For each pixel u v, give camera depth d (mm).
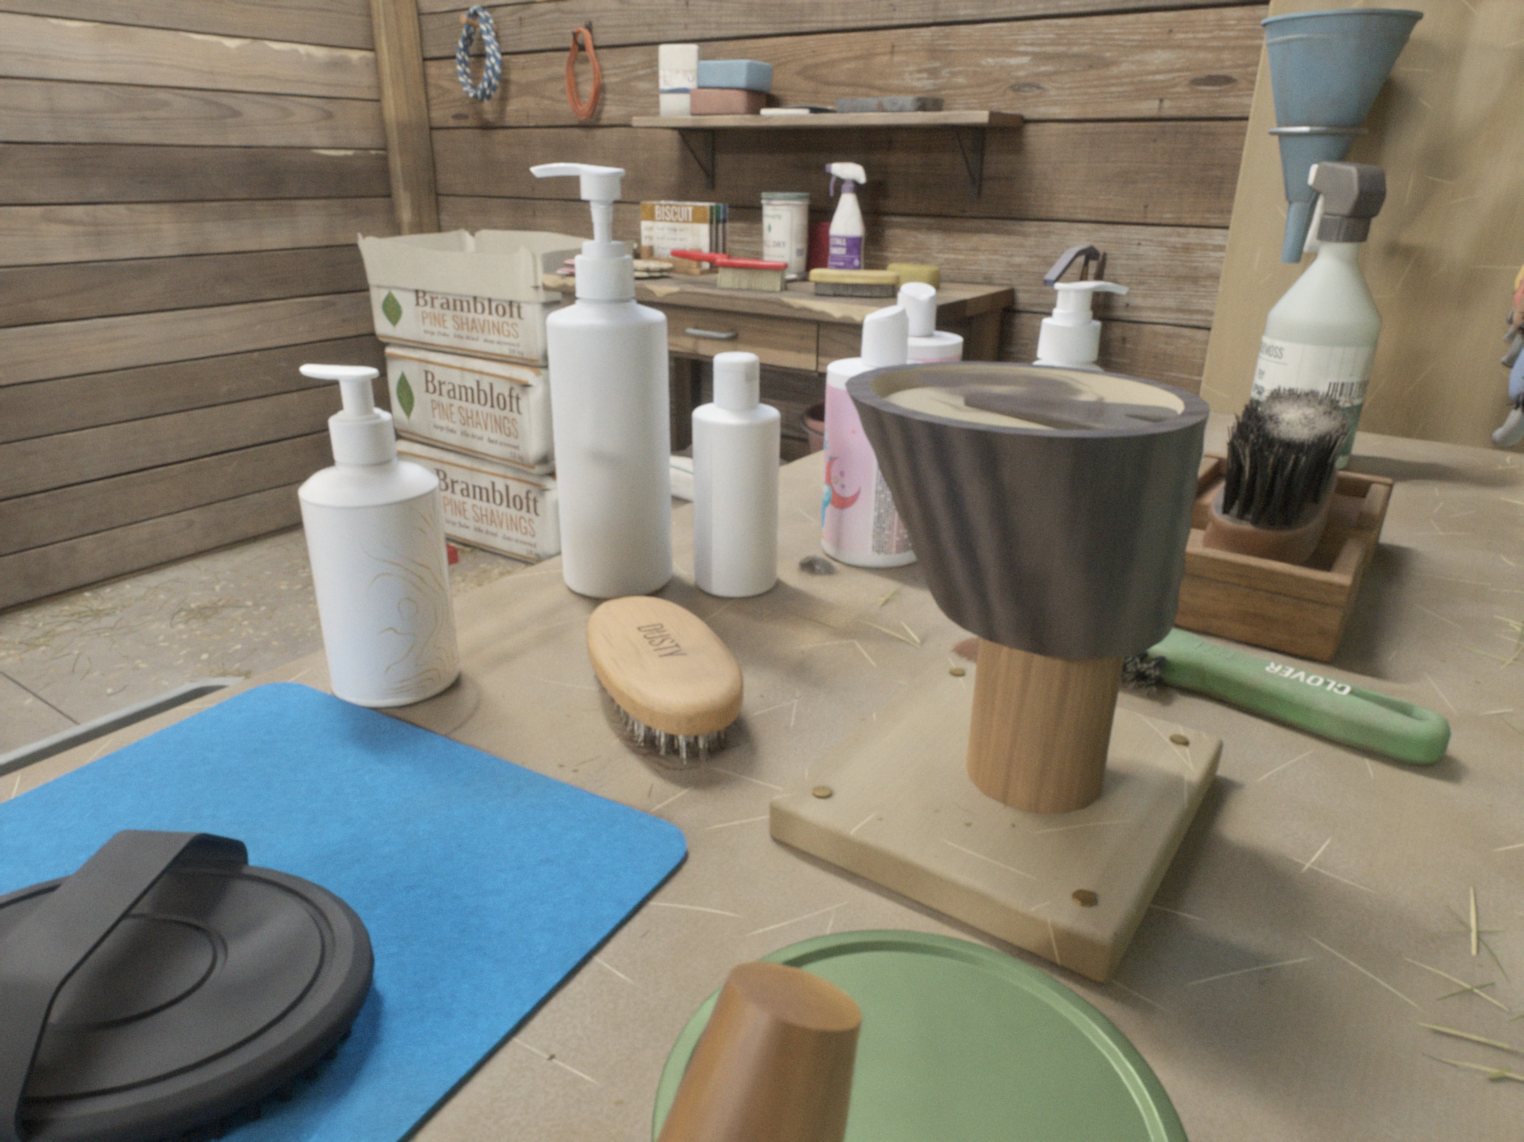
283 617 2630
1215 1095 278
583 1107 272
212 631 2547
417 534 448
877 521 624
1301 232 948
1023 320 2315
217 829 378
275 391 3067
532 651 524
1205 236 2044
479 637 539
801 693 486
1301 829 391
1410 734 426
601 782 415
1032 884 332
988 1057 220
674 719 412
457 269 2716
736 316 2195
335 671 467
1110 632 322
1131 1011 306
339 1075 278
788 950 247
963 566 328
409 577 450
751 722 461
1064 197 2180
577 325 527
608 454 551
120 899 276
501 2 2916
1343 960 326
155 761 420
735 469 560
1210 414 1048
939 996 236
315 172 3013
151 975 282
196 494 2941
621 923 337
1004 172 2237
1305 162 915
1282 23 877
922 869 342
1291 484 572
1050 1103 210
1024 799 369
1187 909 348
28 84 2394
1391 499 784
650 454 561
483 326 2740
